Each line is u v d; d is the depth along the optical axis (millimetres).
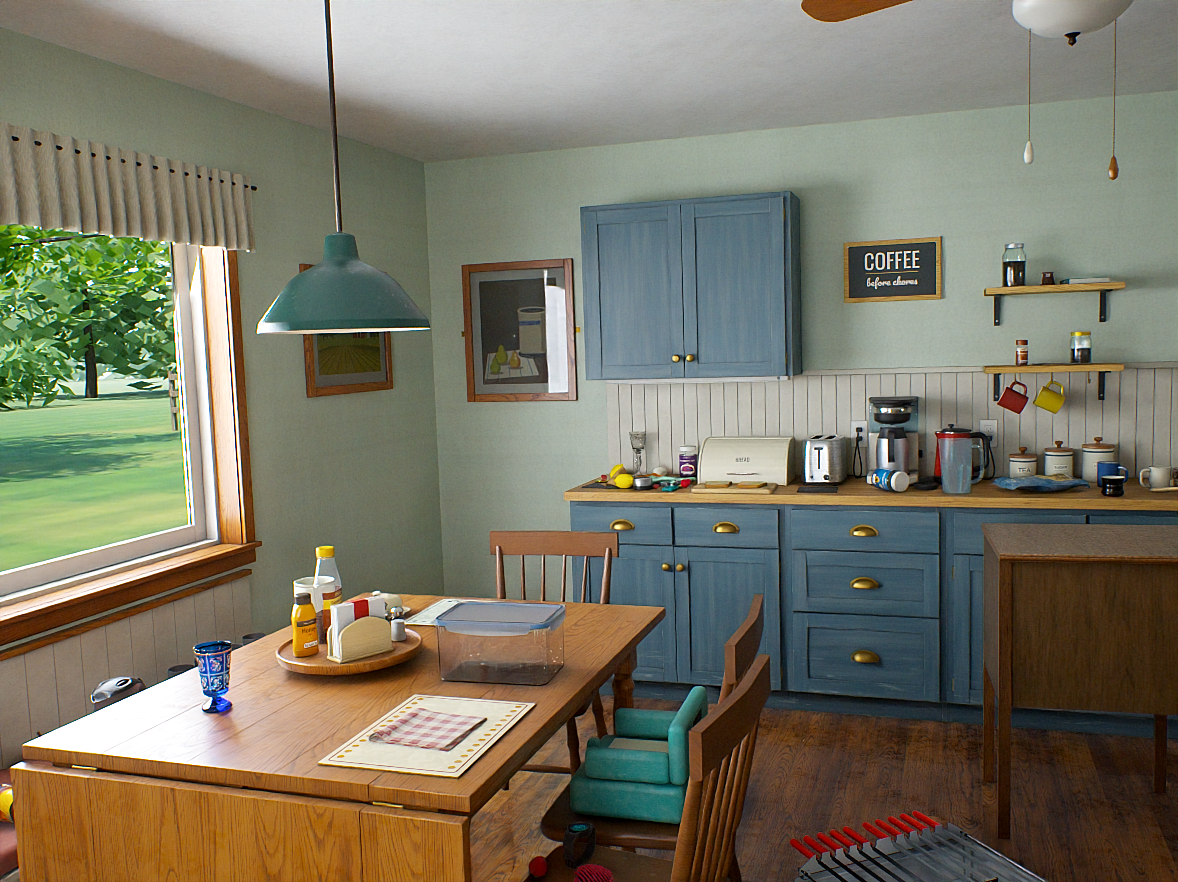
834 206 4619
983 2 2967
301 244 4232
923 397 4573
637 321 4632
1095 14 1893
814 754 3929
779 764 3848
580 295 5030
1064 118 4297
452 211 5195
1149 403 4297
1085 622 3108
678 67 3562
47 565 3210
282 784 1972
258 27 2973
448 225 5210
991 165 4402
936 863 2644
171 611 3495
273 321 2256
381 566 4828
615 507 4464
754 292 4457
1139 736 3994
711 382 4862
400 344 4994
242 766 2016
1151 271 4254
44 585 3188
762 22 3085
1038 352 4418
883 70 3696
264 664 2674
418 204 5163
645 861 2224
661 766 2363
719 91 3927
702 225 4498
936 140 4459
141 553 3583
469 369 5230
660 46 3301
